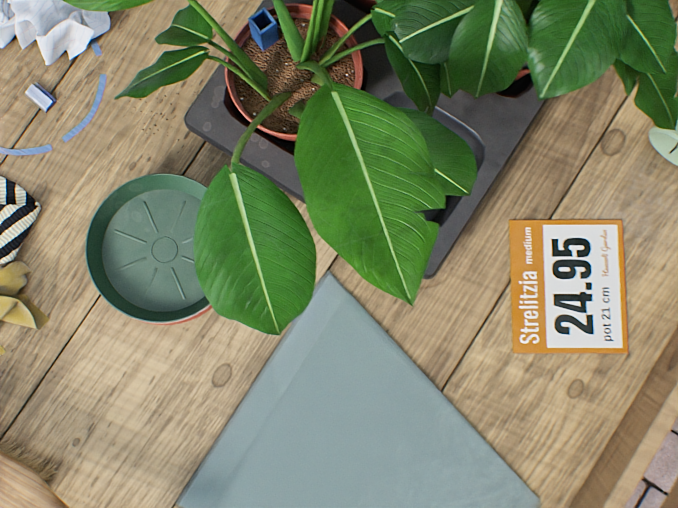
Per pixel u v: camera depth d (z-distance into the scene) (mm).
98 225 1134
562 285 1166
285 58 1101
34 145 1190
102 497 1133
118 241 1143
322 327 1157
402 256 818
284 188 1134
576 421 1146
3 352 1154
